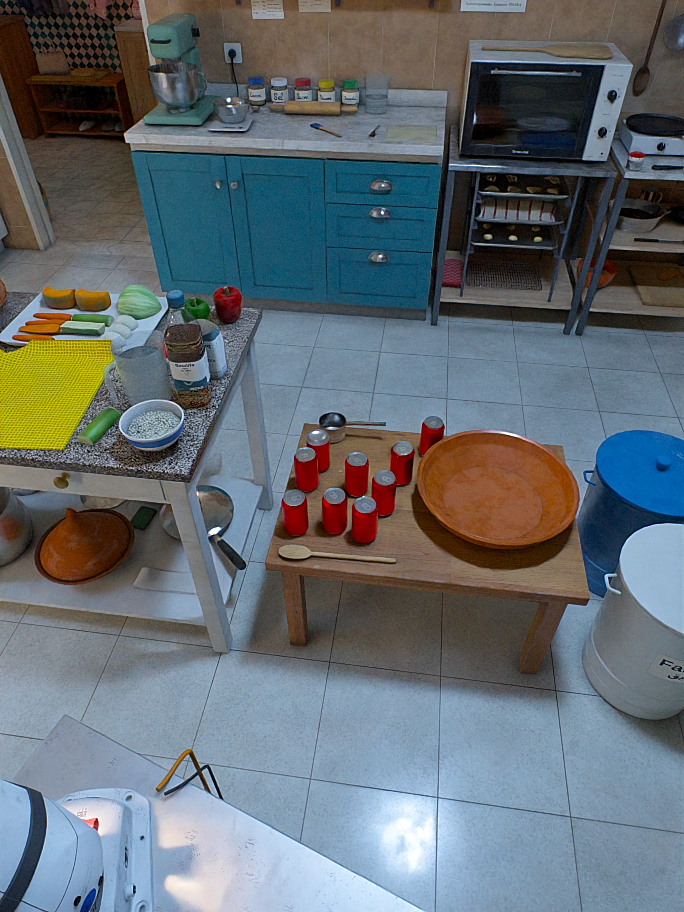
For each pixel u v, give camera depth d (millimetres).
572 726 1701
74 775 870
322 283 3100
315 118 2860
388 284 3063
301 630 1816
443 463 1748
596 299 3075
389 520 1654
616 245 2793
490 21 2745
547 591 1490
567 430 2598
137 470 1303
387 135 2673
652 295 3058
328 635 1906
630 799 1567
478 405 2721
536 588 1496
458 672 1816
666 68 2775
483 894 1423
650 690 1604
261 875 782
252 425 1996
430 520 1653
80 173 4824
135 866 782
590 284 2939
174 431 1286
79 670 1825
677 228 2922
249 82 2950
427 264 2955
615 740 1673
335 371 2909
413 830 1518
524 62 2417
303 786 1592
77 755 889
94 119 5628
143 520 2059
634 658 1568
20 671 1823
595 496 1832
